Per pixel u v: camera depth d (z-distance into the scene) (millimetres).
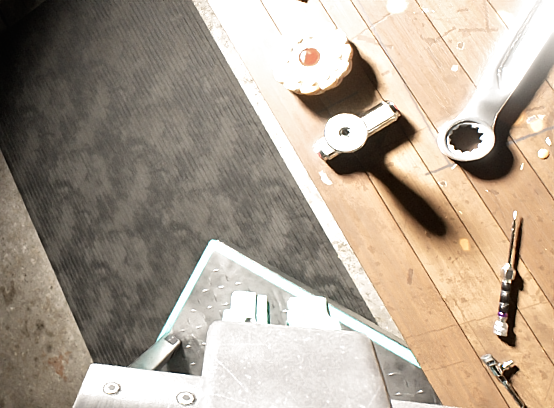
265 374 103
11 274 1739
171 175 1502
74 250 1635
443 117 495
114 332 1568
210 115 1454
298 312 167
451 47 494
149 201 1528
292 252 1354
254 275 1260
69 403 1633
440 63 497
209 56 1459
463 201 487
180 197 1487
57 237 1663
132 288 1546
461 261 487
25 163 1720
